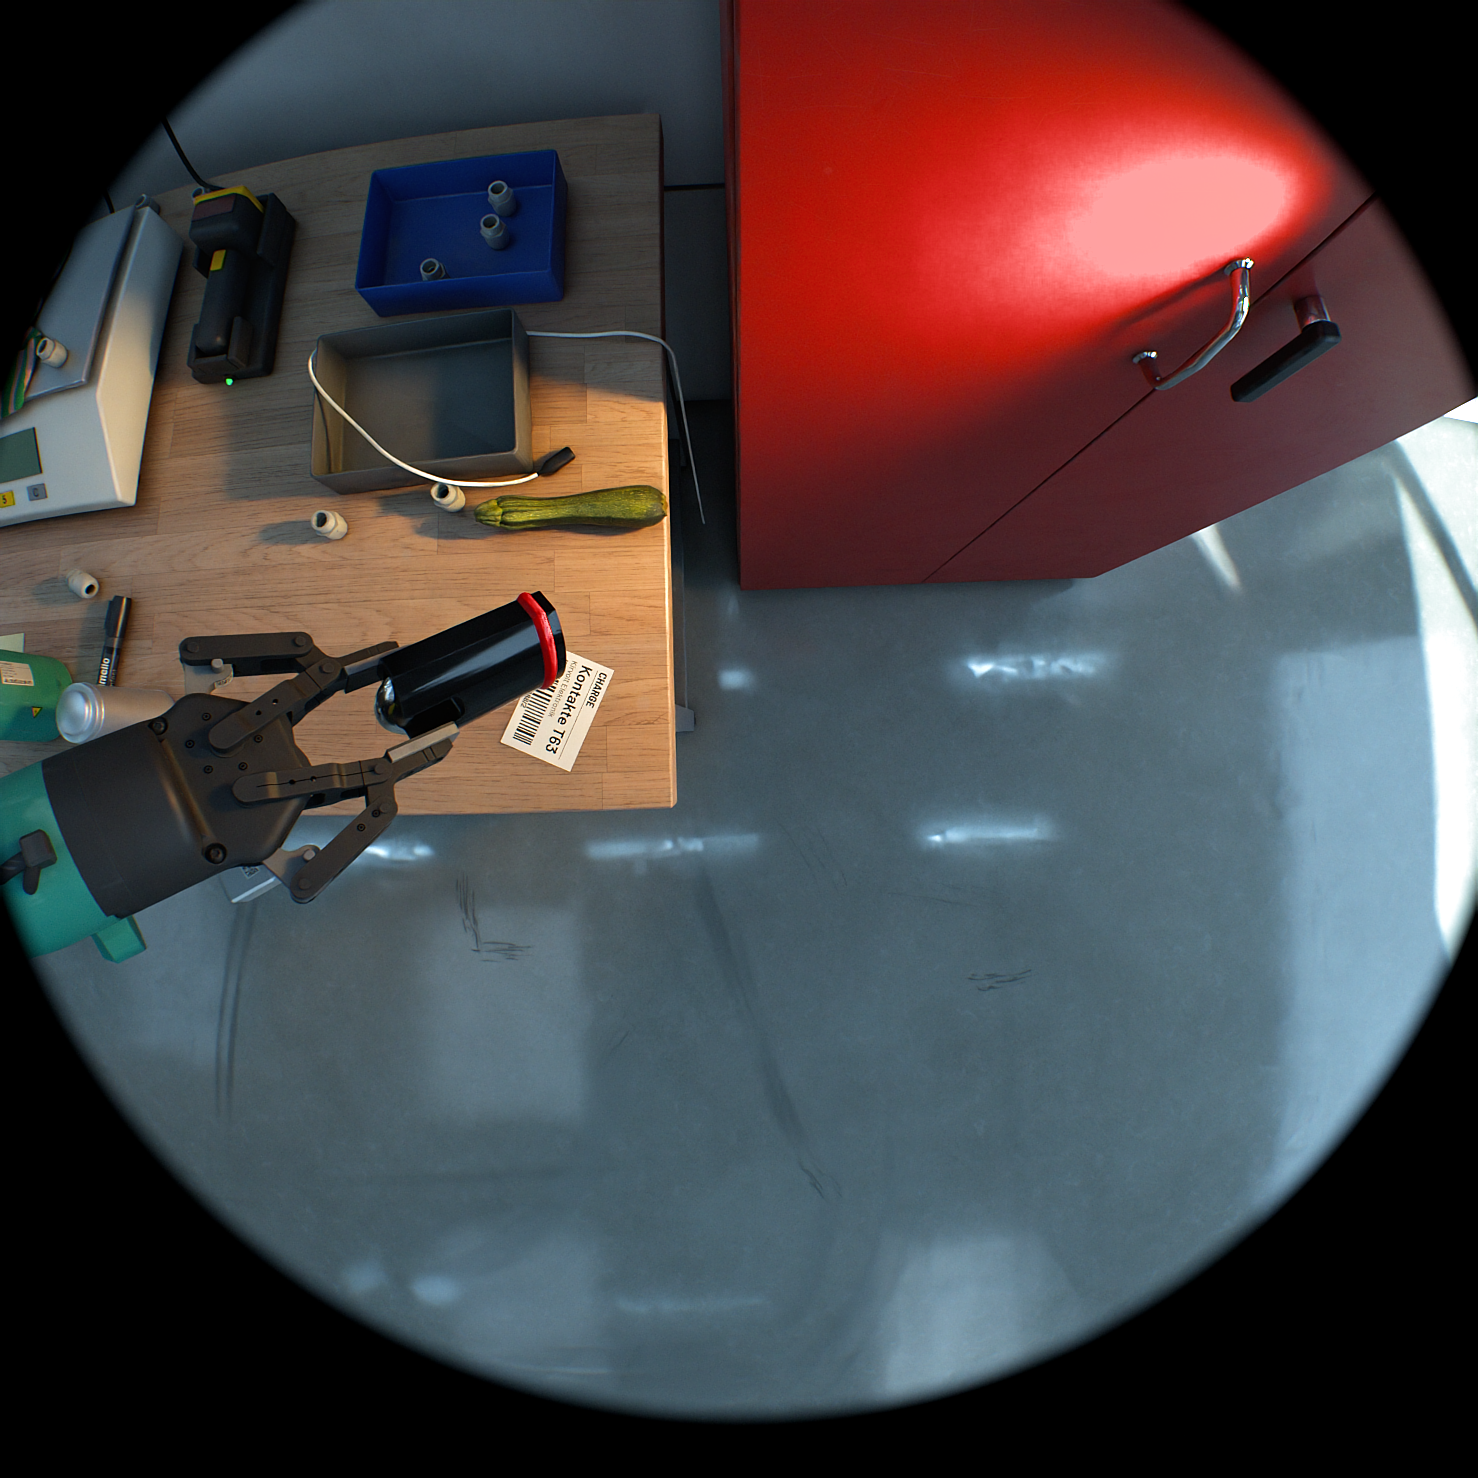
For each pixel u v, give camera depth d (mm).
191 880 257
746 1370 1296
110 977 1408
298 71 657
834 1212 1352
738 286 456
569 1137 1374
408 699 324
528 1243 1341
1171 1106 1374
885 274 445
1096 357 552
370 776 311
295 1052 1394
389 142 698
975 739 1482
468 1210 1350
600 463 646
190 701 281
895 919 1434
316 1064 1391
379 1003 1410
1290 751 1475
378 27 624
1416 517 1550
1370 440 705
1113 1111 1375
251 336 641
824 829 1459
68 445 586
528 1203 1354
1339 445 725
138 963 1414
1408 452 1573
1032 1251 1333
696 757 1479
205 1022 1399
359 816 301
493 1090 1387
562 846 1455
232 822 272
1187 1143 1361
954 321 501
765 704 1493
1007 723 1487
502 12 634
